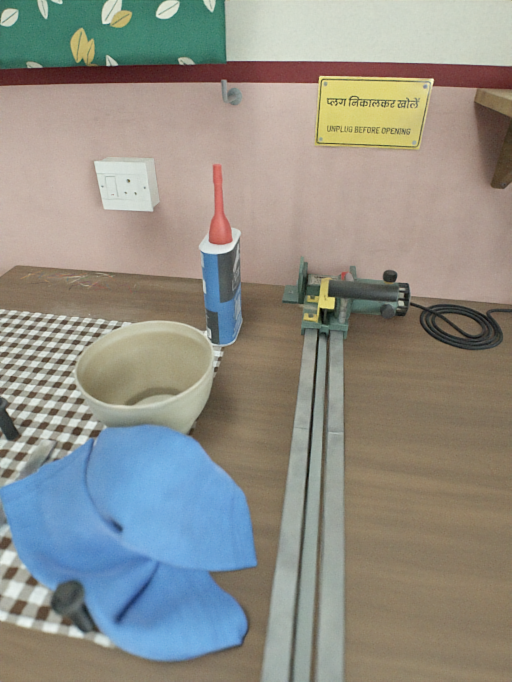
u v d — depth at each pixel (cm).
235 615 33.4
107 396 52.0
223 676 31.7
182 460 37.2
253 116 66.1
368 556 39.4
